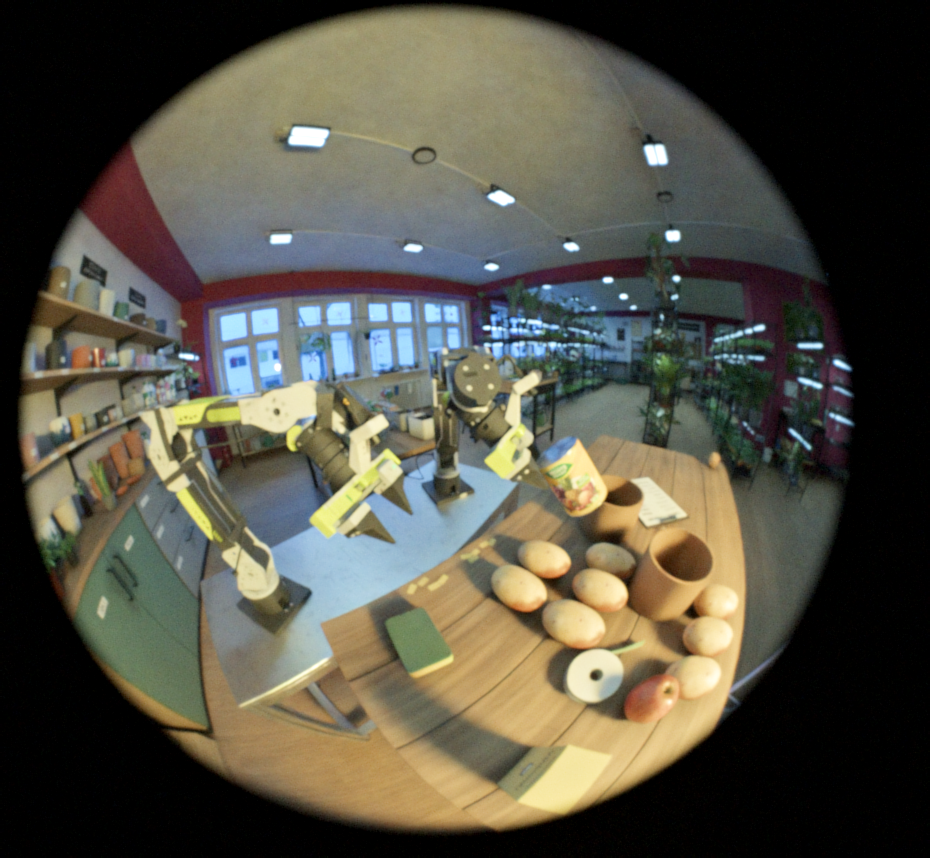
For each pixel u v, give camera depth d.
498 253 3.249
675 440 2.569
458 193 1.660
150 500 0.693
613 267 2.838
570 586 0.319
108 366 0.525
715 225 0.798
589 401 5.211
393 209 1.882
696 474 0.505
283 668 0.223
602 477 0.472
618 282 3.936
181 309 2.029
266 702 0.153
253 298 2.872
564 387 5.362
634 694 0.086
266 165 0.787
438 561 0.519
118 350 0.719
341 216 1.838
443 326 5.608
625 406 4.562
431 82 0.401
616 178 0.985
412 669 0.198
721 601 0.116
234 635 0.253
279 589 0.353
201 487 0.278
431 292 4.641
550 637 0.238
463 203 1.844
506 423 0.350
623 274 2.885
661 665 0.114
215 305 2.518
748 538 0.655
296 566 0.486
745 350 1.130
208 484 0.296
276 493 2.263
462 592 0.349
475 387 0.299
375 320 4.560
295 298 3.443
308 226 1.861
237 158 0.579
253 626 0.292
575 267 3.375
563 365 5.047
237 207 1.094
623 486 0.446
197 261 1.556
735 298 2.156
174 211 0.655
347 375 4.288
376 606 0.325
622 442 0.844
